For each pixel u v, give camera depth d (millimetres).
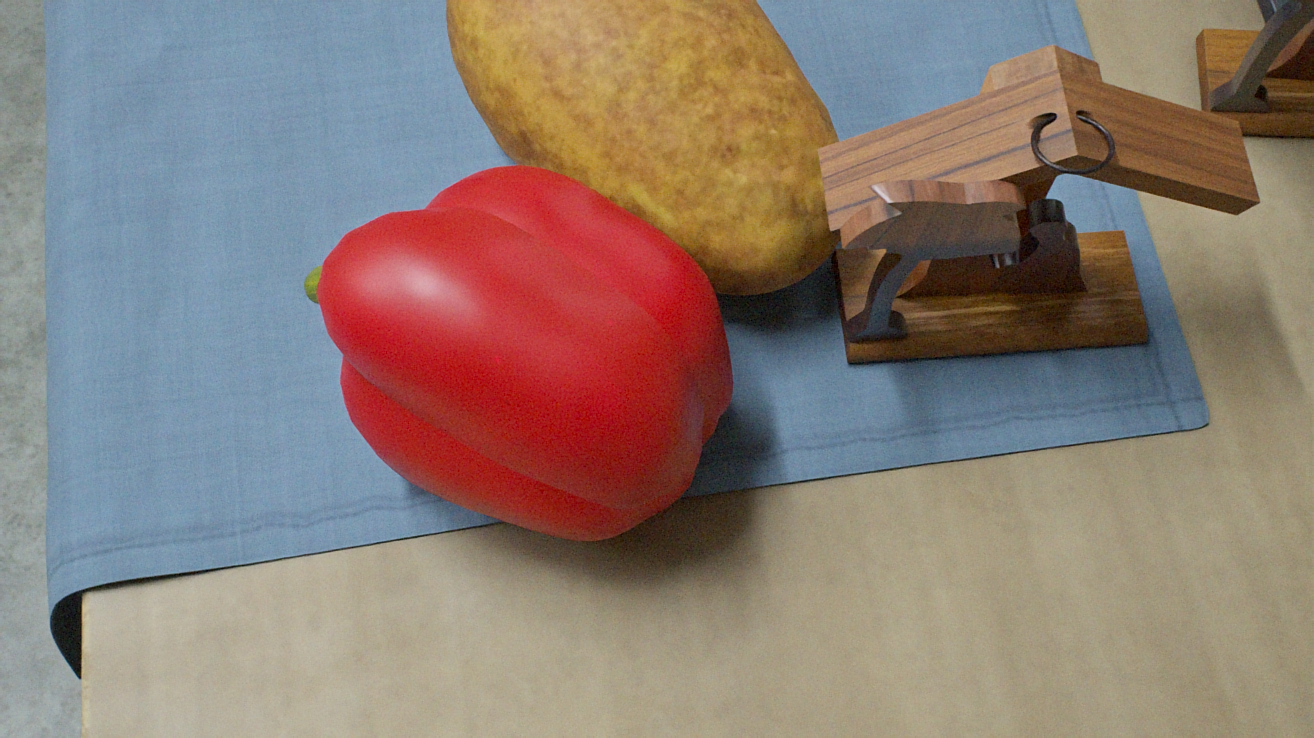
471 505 371
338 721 382
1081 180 450
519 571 398
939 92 461
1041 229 396
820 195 398
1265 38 425
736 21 400
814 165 398
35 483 1359
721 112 389
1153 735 386
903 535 405
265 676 386
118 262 430
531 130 401
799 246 398
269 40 461
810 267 406
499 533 402
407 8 468
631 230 367
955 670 391
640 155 389
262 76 456
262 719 382
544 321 346
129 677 385
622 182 393
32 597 1318
